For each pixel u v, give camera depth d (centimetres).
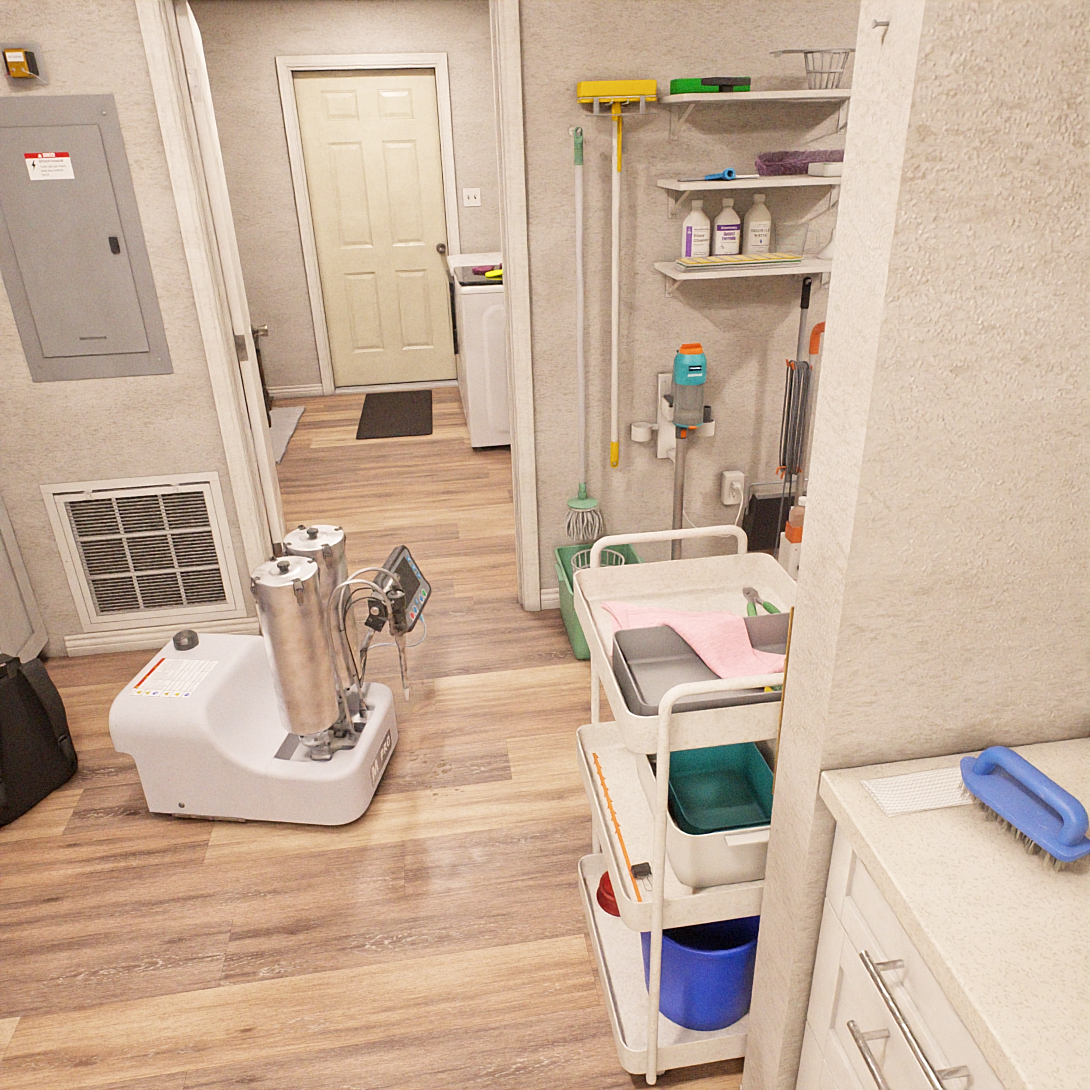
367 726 240.4
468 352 474.8
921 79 77.3
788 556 301.5
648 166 272.1
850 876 112.7
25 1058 175.4
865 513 95.7
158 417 282.5
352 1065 172.1
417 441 520.7
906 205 81.9
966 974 83.7
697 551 334.2
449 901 208.1
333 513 424.8
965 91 78.3
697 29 257.8
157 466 289.3
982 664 107.5
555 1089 166.6
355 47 533.3
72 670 304.6
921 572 100.2
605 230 278.4
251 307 588.5
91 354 270.5
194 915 206.6
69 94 241.5
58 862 223.2
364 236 589.0
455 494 442.5
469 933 199.7
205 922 204.7
